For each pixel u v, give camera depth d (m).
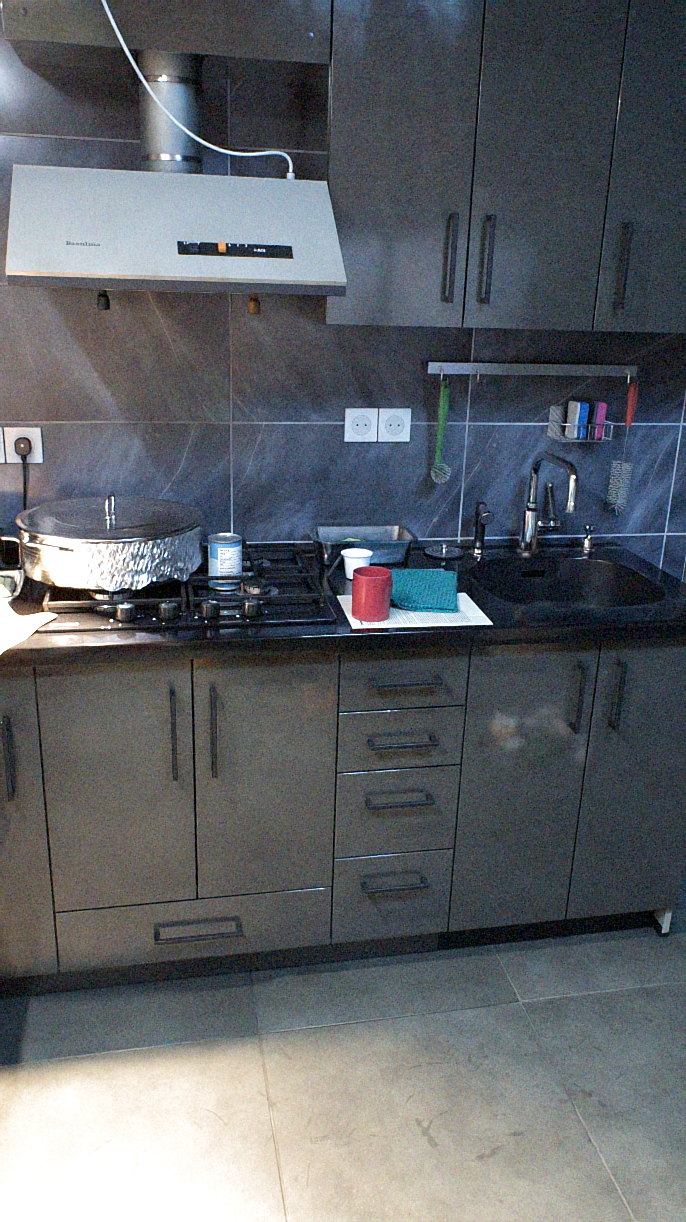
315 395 2.384
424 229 1.987
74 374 2.256
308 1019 2.136
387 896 2.203
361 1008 2.173
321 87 1.955
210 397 2.335
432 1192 1.743
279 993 2.210
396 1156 1.812
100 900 2.056
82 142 2.101
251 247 1.778
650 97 1.990
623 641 2.103
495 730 2.113
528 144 1.972
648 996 2.241
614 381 2.528
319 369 2.365
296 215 1.855
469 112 1.929
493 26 1.886
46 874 2.010
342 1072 1.998
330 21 1.827
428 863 2.195
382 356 2.386
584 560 2.517
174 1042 2.059
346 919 2.201
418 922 2.245
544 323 2.103
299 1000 2.191
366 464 2.469
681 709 2.194
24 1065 1.987
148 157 1.947
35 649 1.809
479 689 2.070
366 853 2.152
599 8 1.914
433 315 2.049
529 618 2.052
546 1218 1.702
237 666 1.941
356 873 2.165
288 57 1.833
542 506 2.606
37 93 2.053
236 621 1.951
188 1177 1.756
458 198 1.980
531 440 2.537
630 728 2.183
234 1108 1.903
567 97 1.957
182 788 2.007
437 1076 1.996
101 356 2.254
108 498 2.076
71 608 1.992
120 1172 1.761
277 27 1.812
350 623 1.985
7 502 2.322
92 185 1.810
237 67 1.986
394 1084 1.972
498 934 2.388
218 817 2.047
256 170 2.189
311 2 1.810
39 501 2.336
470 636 1.984
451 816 2.165
